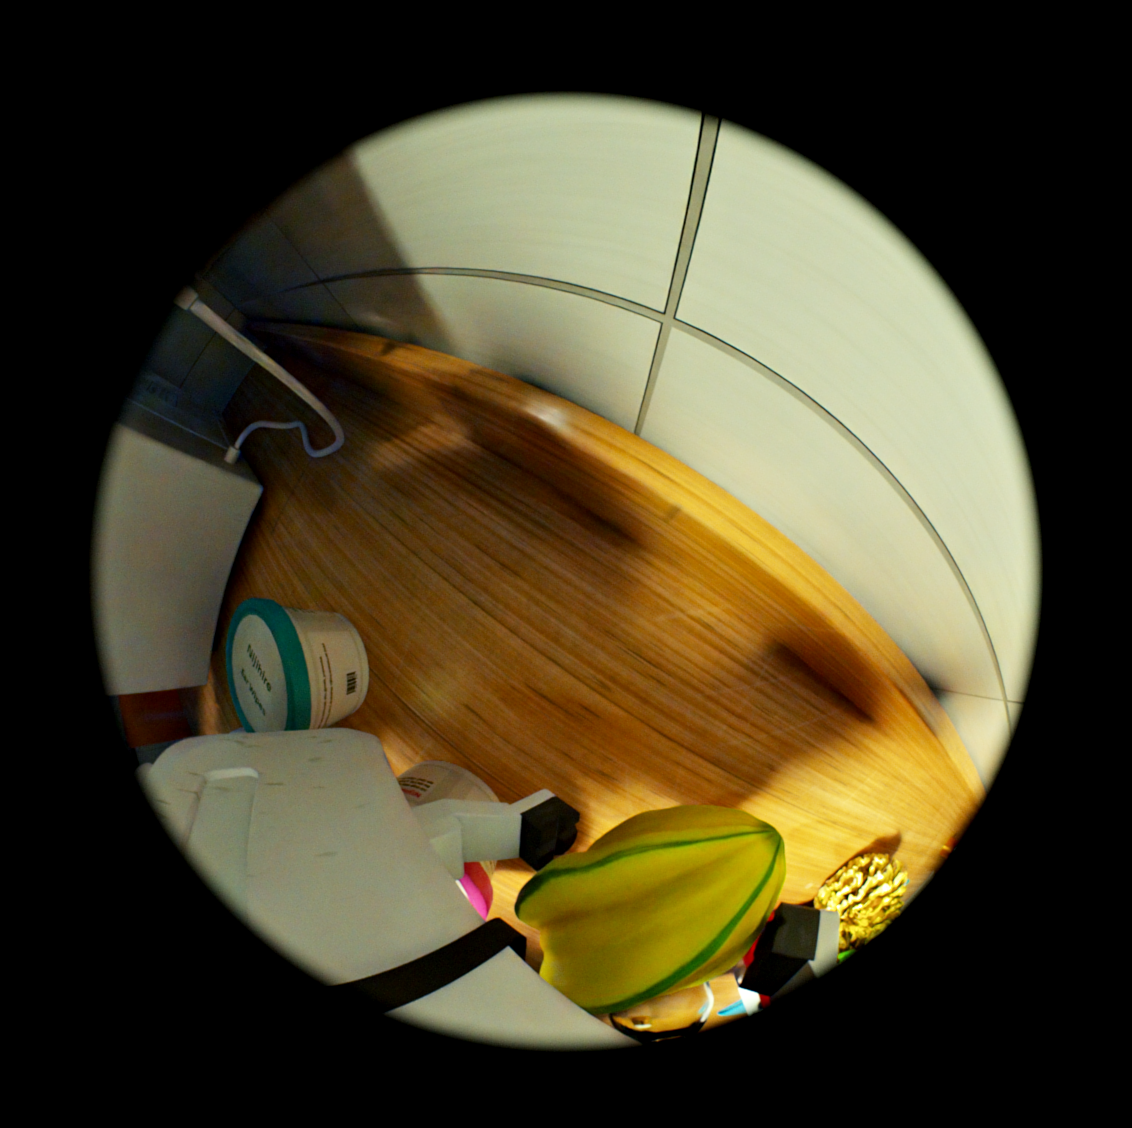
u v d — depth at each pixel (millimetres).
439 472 155
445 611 143
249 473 152
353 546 154
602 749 126
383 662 142
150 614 76
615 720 128
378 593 148
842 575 72
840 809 101
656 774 122
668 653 130
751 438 58
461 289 61
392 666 142
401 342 102
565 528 143
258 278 69
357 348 106
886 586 57
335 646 120
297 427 181
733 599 117
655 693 128
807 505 62
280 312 125
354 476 162
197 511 105
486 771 129
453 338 90
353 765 55
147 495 58
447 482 153
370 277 64
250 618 92
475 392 92
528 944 105
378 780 53
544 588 140
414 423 162
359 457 164
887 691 69
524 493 148
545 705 132
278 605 98
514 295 57
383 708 139
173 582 97
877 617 70
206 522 116
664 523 97
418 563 148
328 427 174
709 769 119
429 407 135
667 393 64
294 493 169
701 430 68
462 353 98
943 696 54
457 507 150
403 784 101
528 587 141
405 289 68
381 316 92
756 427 54
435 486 154
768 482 67
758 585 88
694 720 124
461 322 77
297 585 156
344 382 181
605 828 119
